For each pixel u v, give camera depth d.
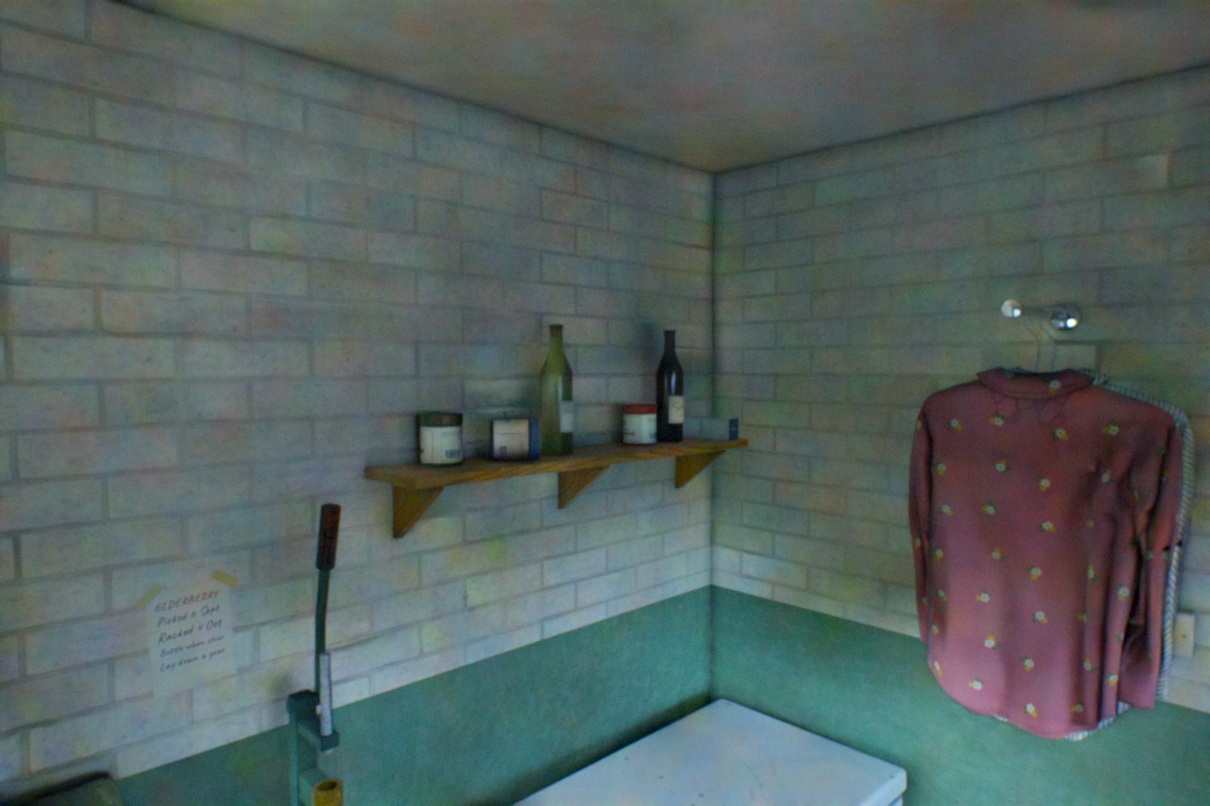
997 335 1.718
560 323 1.863
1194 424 1.469
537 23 1.266
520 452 1.617
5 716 1.125
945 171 1.787
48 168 1.137
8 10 1.098
